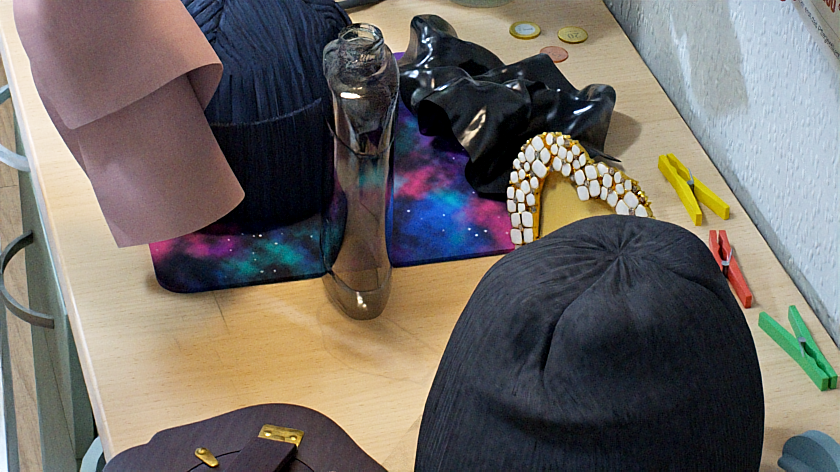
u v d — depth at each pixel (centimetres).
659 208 163.2
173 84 146.8
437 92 163.5
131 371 147.7
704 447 126.1
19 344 289.0
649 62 183.2
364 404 145.4
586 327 122.3
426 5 185.4
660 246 128.2
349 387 146.8
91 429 190.0
